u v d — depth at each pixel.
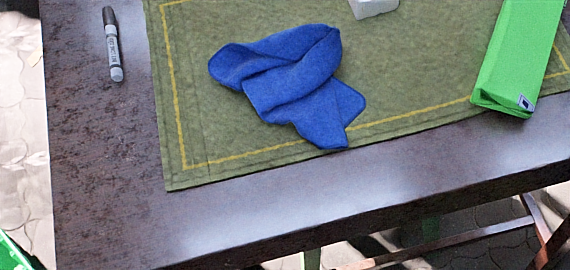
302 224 0.701
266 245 0.707
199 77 0.795
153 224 0.704
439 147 0.746
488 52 0.756
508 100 0.731
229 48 0.791
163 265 0.681
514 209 1.548
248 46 0.770
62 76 0.805
